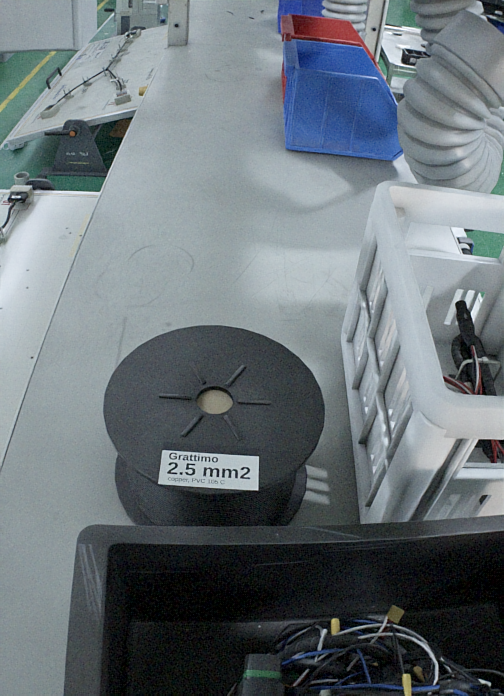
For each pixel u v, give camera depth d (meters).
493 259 0.498
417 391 0.317
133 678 0.328
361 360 0.468
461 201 0.451
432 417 0.305
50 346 0.530
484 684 0.218
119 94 1.673
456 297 0.630
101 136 1.919
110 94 1.762
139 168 0.767
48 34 0.249
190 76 1.026
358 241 0.687
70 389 0.497
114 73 1.926
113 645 0.277
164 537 0.283
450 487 0.357
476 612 0.374
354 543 0.293
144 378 0.401
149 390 0.394
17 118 3.790
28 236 1.227
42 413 0.476
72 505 0.420
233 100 0.955
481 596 0.373
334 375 0.534
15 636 0.344
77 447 0.456
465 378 0.511
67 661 0.233
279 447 0.370
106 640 0.255
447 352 0.550
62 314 0.560
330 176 0.792
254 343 0.433
